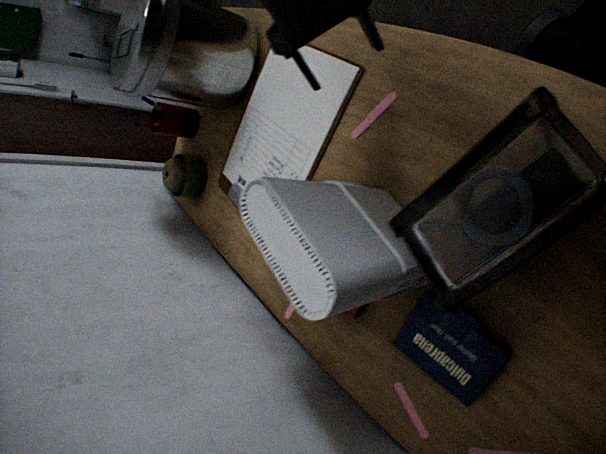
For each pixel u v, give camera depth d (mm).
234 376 437
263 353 498
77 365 347
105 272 517
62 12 2180
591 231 254
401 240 331
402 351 379
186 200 791
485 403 322
